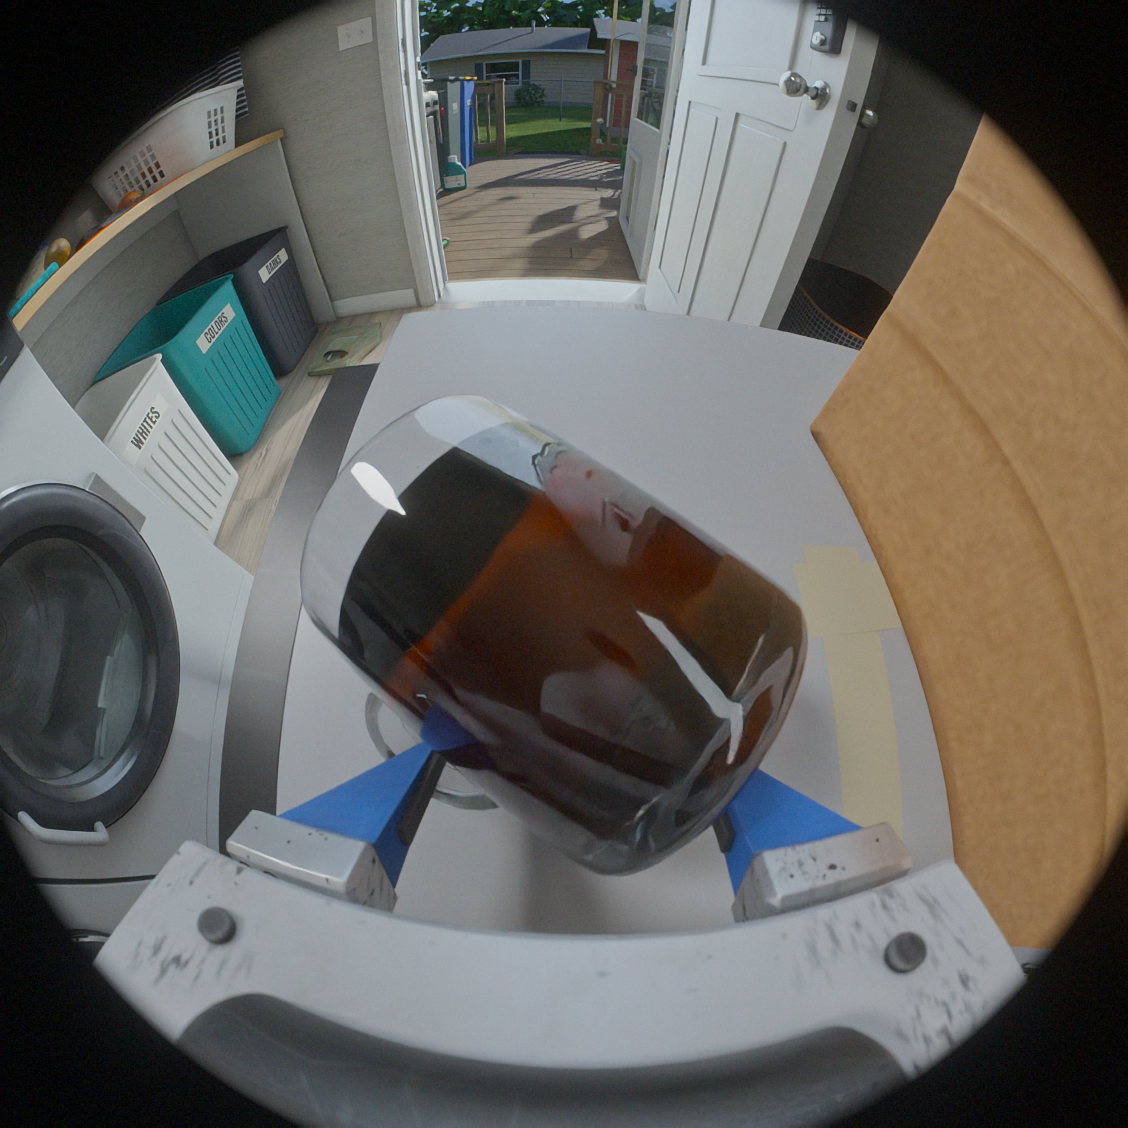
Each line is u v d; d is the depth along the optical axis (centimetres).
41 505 24.0
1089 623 5.7
